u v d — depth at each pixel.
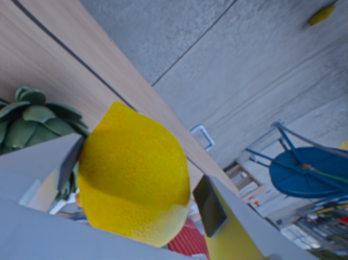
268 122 2.244
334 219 8.731
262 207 5.585
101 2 0.918
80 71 0.252
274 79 1.740
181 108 1.605
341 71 1.987
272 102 1.983
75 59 0.240
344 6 1.485
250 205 4.511
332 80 2.046
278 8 1.289
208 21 1.161
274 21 1.337
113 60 0.256
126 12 0.981
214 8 1.125
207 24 1.171
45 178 0.065
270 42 1.439
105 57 0.250
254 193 2.512
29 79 0.238
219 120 1.898
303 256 0.066
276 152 2.972
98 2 0.914
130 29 1.044
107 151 0.088
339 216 7.981
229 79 1.552
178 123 0.390
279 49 1.517
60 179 0.085
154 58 1.211
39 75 0.239
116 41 1.065
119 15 0.980
